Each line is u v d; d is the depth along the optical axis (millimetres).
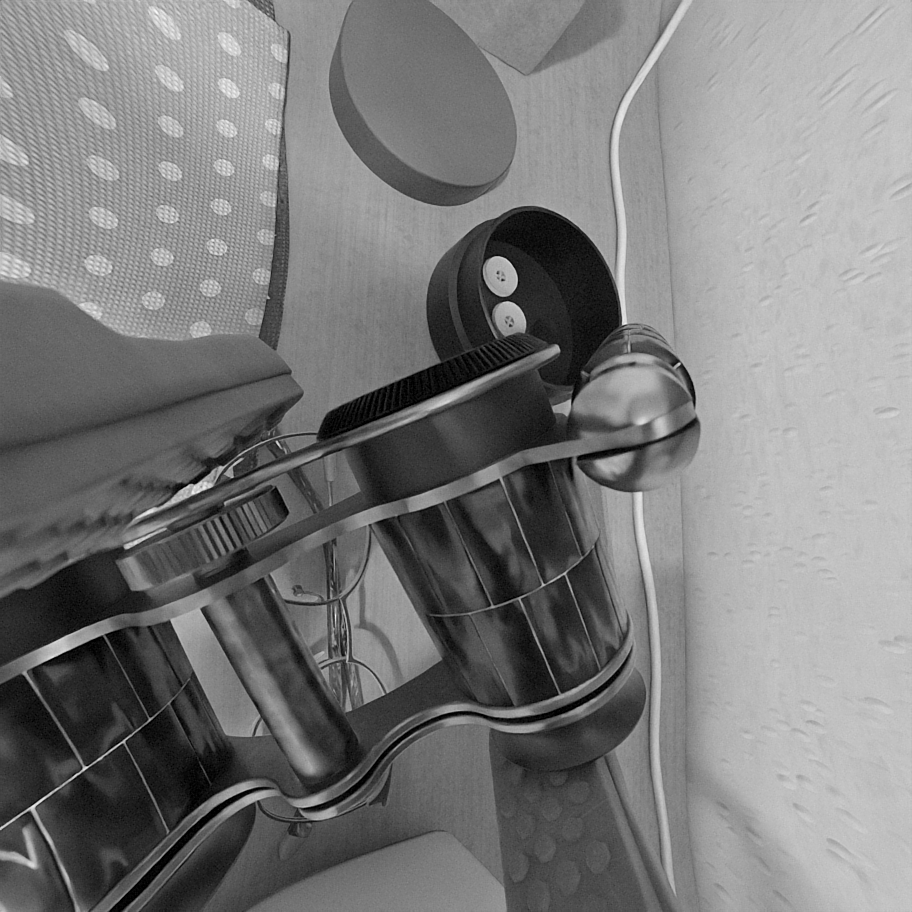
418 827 180
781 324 245
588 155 274
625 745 239
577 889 55
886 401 206
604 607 62
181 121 162
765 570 241
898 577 198
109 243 147
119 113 154
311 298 181
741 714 243
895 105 222
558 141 262
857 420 214
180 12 168
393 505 56
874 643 202
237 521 54
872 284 214
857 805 207
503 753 70
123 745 62
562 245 219
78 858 60
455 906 139
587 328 236
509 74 249
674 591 270
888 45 231
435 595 59
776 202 252
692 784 260
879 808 203
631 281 280
